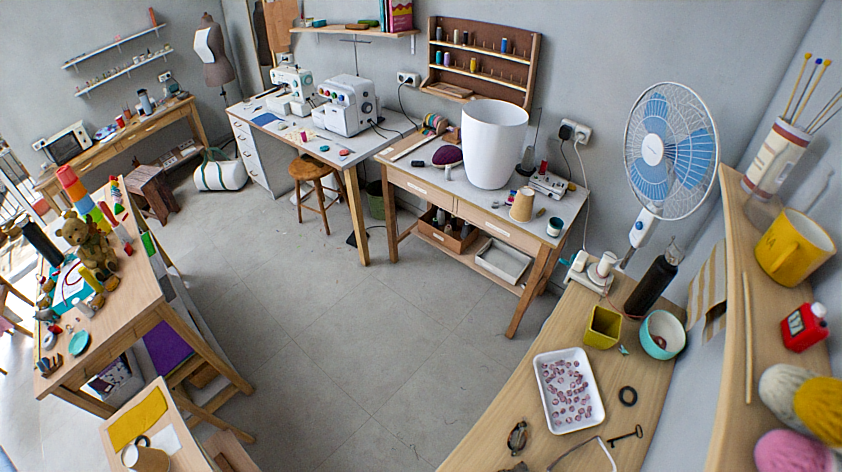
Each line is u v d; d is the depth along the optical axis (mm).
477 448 605
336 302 1817
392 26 1319
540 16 1015
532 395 684
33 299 1710
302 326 1703
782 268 284
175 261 2046
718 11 581
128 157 2494
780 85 548
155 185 2162
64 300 765
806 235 284
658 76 846
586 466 543
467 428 1304
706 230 910
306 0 1754
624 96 983
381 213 2241
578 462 553
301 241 2165
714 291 433
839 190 273
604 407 637
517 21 1090
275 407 1368
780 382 173
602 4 831
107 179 2388
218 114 3137
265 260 2048
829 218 283
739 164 759
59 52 1527
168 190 2306
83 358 630
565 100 1167
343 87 1542
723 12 572
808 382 140
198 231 2271
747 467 159
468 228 1842
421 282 1907
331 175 2280
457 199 1325
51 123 1718
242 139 2173
